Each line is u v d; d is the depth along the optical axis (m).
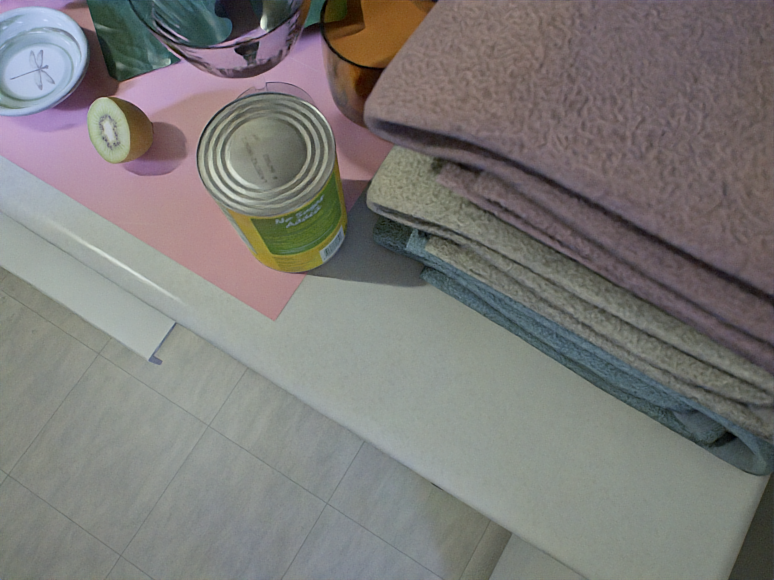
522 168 0.214
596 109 0.196
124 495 1.152
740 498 0.345
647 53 0.205
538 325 0.340
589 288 0.248
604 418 0.358
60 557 1.121
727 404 0.269
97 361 1.228
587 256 0.218
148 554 1.121
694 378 0.261
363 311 0.379
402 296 0.382
